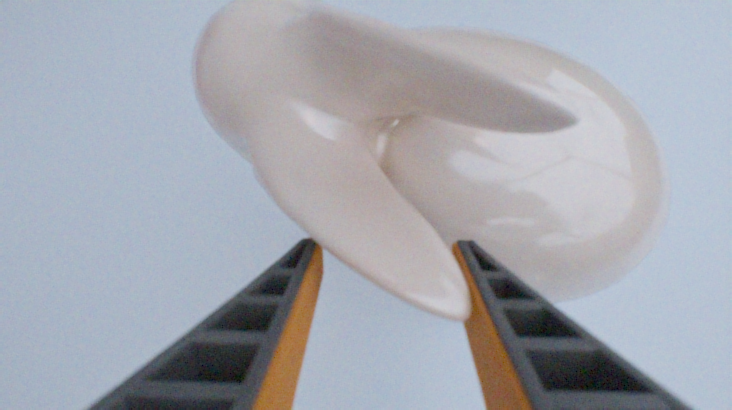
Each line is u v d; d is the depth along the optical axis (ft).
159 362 0.194
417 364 0.897
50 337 0.912
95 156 1.044
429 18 1.177
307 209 0.304
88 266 0.959
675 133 1.069
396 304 0.936
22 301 0.935
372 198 0.317
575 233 0.366
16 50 1.140
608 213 0.365
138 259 0.965
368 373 0.891
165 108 1.086
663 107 1.092
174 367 0.202
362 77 0.315
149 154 1.046
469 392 0.881
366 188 0.328
